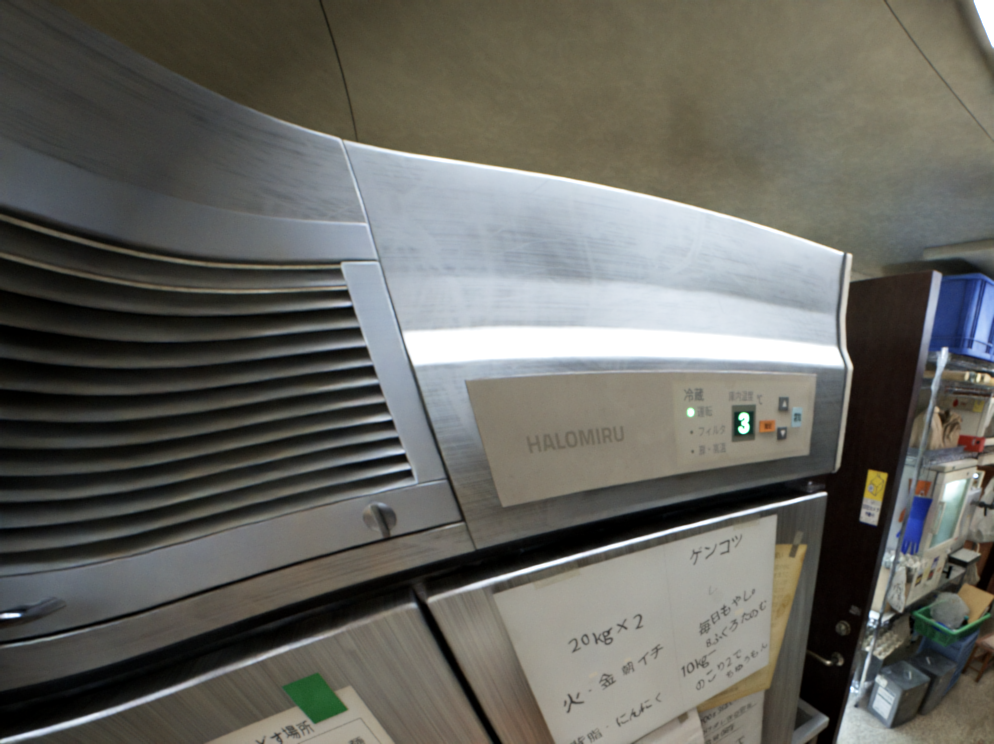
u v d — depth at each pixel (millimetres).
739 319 404
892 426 913
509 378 288
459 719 399
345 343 220
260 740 282
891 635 2546
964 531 2409
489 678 400
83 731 203
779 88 503
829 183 813
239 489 221
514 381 292
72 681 220
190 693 237
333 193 186
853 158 697
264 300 186
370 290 213
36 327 146
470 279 256
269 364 202
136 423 176
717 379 403
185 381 179
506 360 283
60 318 150
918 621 2438
